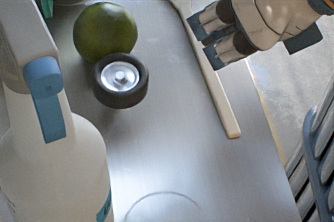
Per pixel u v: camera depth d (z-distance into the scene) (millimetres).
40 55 319
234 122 663
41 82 313
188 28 744
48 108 350
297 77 1885
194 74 711
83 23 666
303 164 1042
